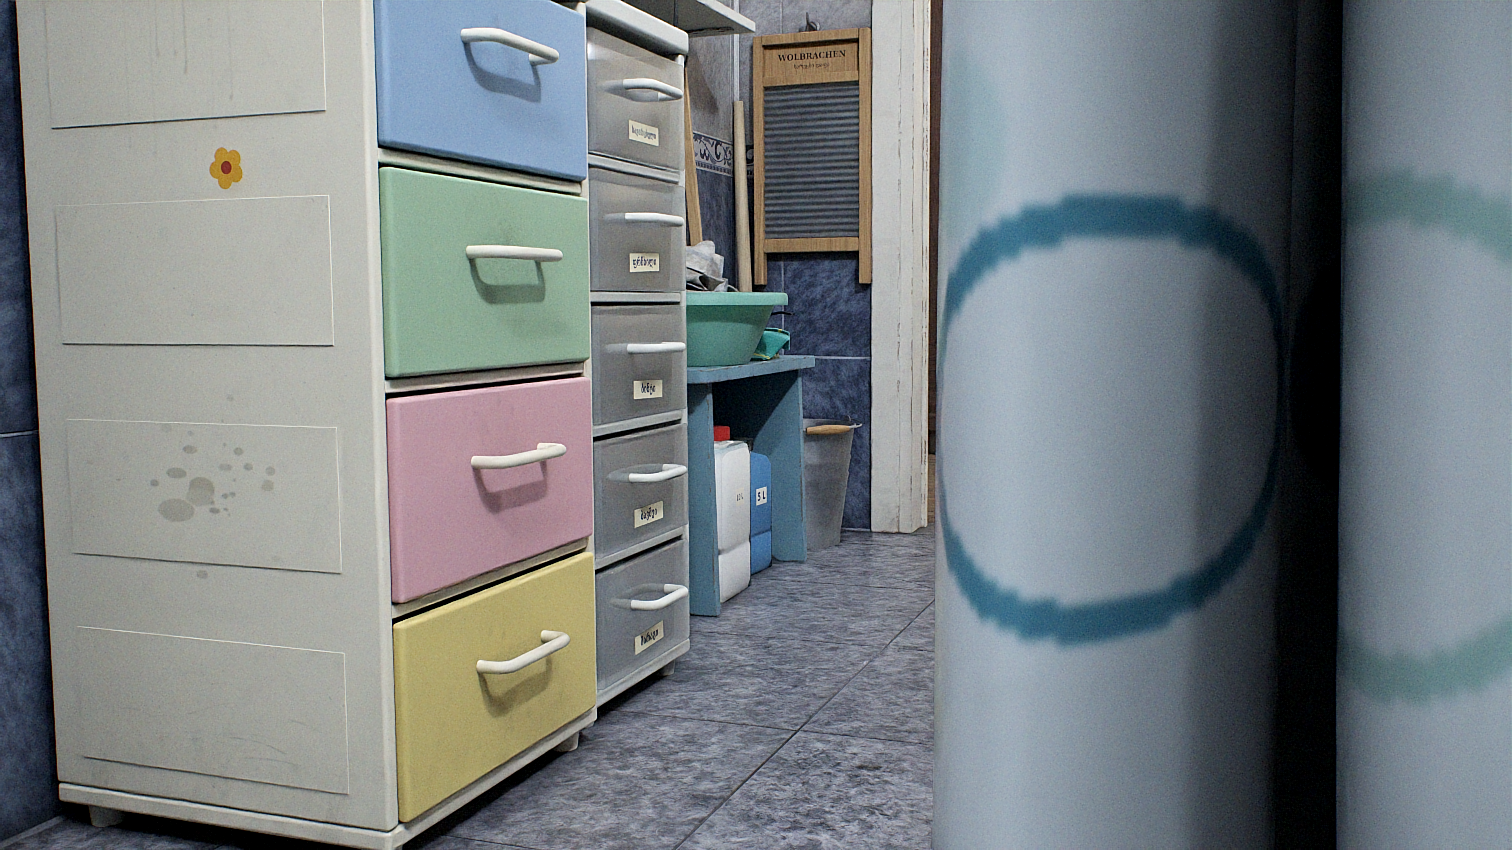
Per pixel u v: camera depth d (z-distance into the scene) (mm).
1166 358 191
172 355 1193
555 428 1402
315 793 1180
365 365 1124
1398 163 154
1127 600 192
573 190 1448
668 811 1323
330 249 1125
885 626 2078
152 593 1225
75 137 1210
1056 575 186
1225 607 206
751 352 2236
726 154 2931
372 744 1155
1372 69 161
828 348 2950
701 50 2783
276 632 1180
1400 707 156
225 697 1204
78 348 1230
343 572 1150
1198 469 198
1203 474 199
